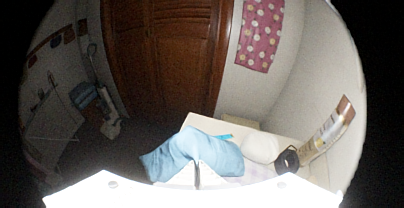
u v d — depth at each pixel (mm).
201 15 442
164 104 1031
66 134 835
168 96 932
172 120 1150
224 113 772
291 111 373
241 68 521
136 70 845
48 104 461
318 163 121
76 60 822
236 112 728
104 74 941
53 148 506
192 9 425
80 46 743
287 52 350
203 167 95
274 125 515
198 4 395
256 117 693
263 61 383
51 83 426
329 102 132
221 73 565
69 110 896
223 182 65
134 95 1094
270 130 548
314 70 208
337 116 65
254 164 201
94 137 1062
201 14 436
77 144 901
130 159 958
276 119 508
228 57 507
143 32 586
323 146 98
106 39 605
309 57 227
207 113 813
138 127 1278
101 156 900
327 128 94
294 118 339
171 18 487
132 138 1152
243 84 577
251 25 306
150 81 890
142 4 432
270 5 199
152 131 1253
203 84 741
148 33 584
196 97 841
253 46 358
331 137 77
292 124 346
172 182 67
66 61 642
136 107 1239
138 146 1087
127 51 731
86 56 838
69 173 542
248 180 176
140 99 1105
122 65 865
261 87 543
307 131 234
